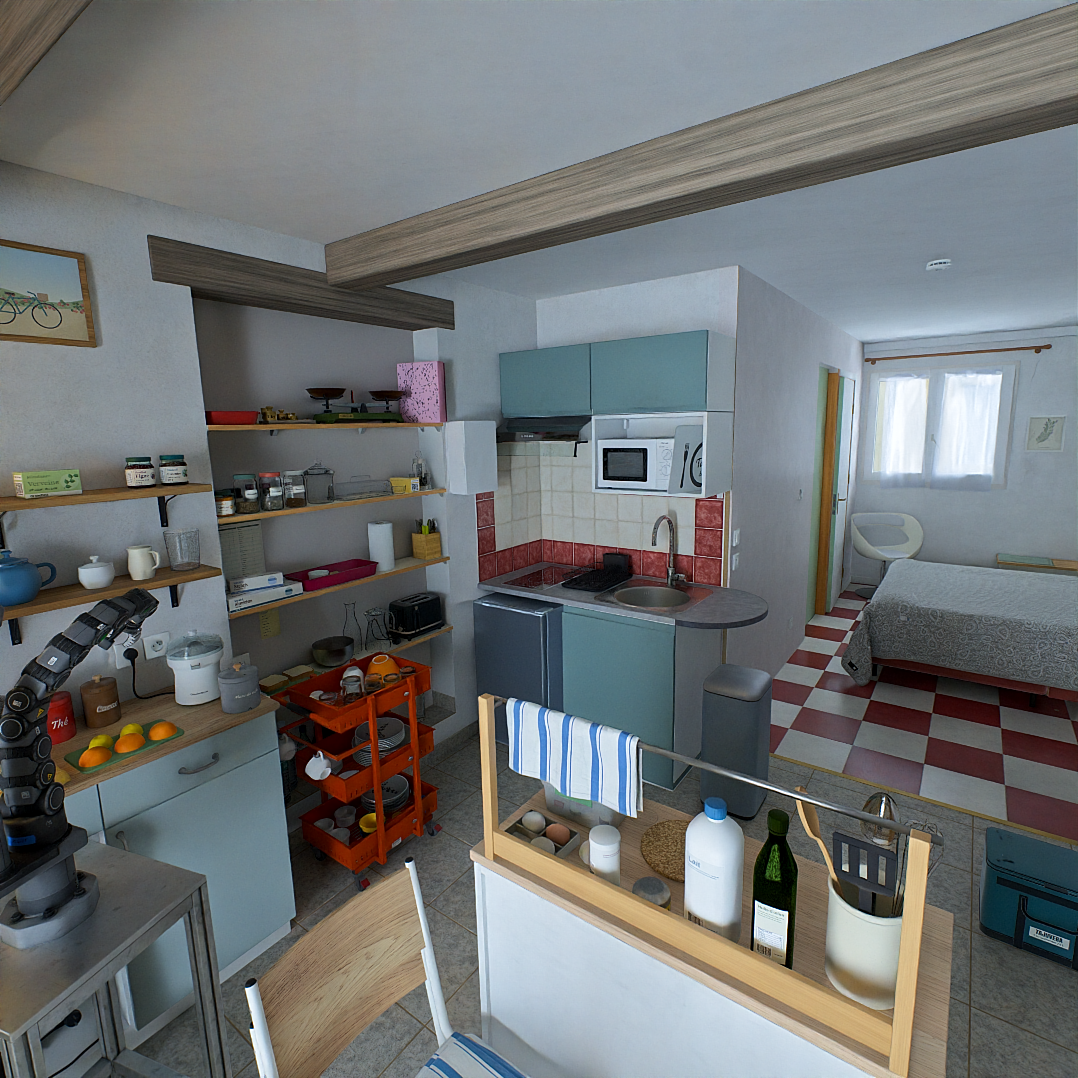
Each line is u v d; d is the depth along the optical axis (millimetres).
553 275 3094
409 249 2210
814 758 3206
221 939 1907
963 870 2392
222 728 1844
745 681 2687
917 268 3119
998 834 2181
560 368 3189
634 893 1075
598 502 3639
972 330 5406
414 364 3014
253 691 1944
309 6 1097
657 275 3143
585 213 1775
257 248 2274
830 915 930
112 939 1227
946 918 1049
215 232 2147
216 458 2388
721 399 2928
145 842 1701
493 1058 1193
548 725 1140
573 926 1122
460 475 3129
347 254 2413
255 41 1191
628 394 2980
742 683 2673
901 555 5924
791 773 3074
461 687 3419
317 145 1630
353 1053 1741
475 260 2187
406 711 3333
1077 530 5480
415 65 1282
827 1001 847
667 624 2774
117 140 1578
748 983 917
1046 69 1161
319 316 2689
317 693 2417
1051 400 5451
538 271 3008
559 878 1116
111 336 1917
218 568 2056
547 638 3145
